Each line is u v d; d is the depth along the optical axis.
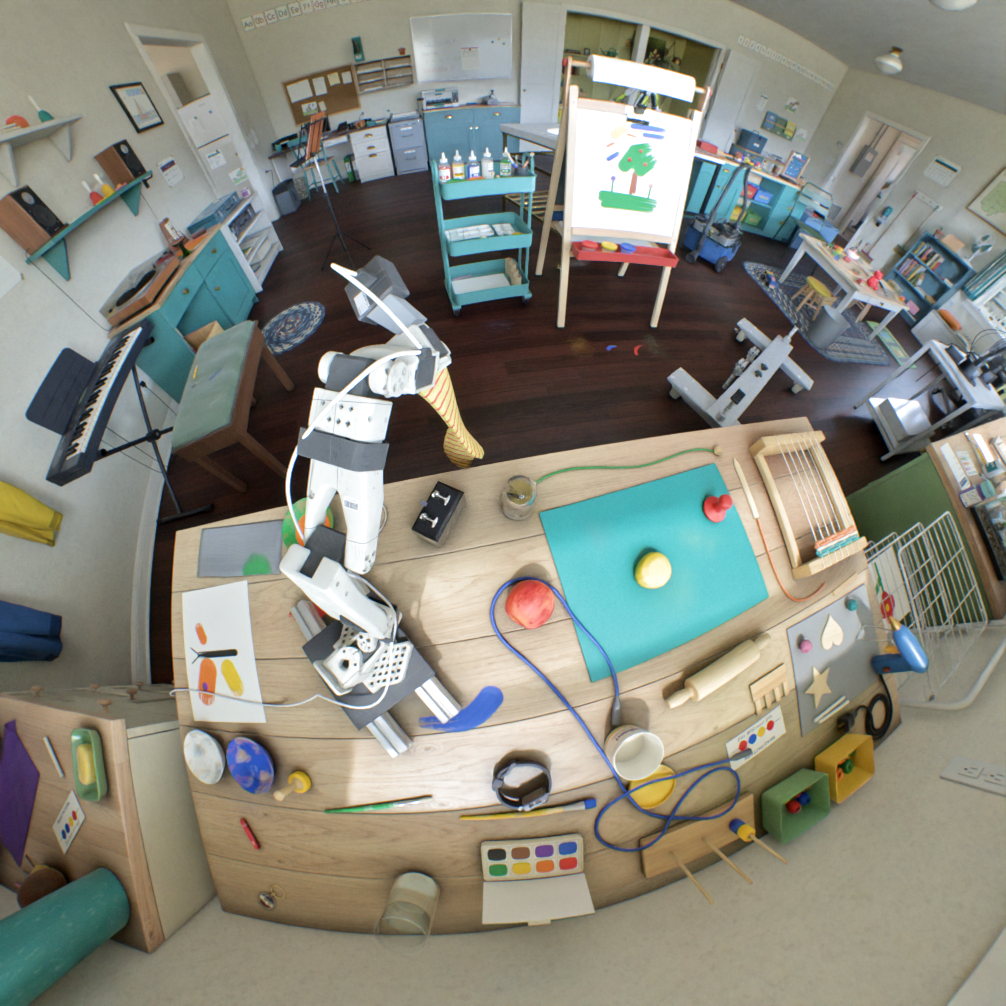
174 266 1.036
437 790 0.373
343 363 0.204
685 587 0.483
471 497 0.543
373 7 1.256
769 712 0.395
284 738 0.389
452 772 0.386
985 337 1.482
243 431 1.026
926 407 1.710
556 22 1.583
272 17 1.055
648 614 0.469
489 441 1.432
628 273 1.963
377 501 0.237
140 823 0.221
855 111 1.634
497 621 0.473
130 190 0.774
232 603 0.468
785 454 0.580
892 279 2.424
